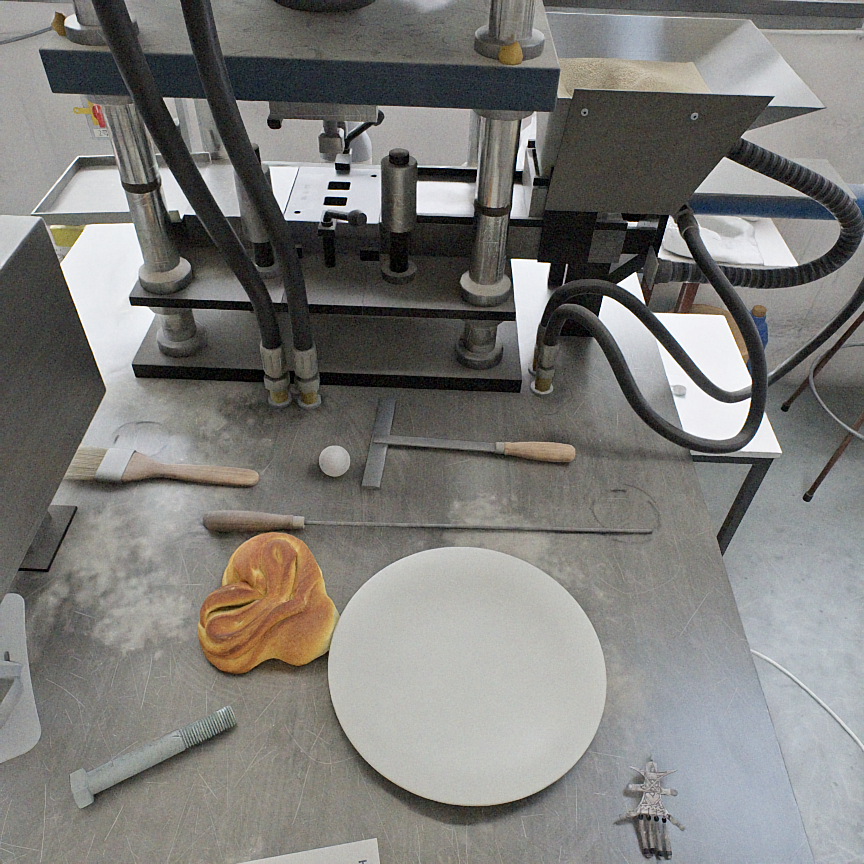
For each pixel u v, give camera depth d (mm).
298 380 975
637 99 804
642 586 820
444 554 813
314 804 653
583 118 820
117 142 833
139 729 696
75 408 829
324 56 742
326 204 1063
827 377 2733
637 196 883
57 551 832
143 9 833
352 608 763
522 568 802
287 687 728
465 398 1030
